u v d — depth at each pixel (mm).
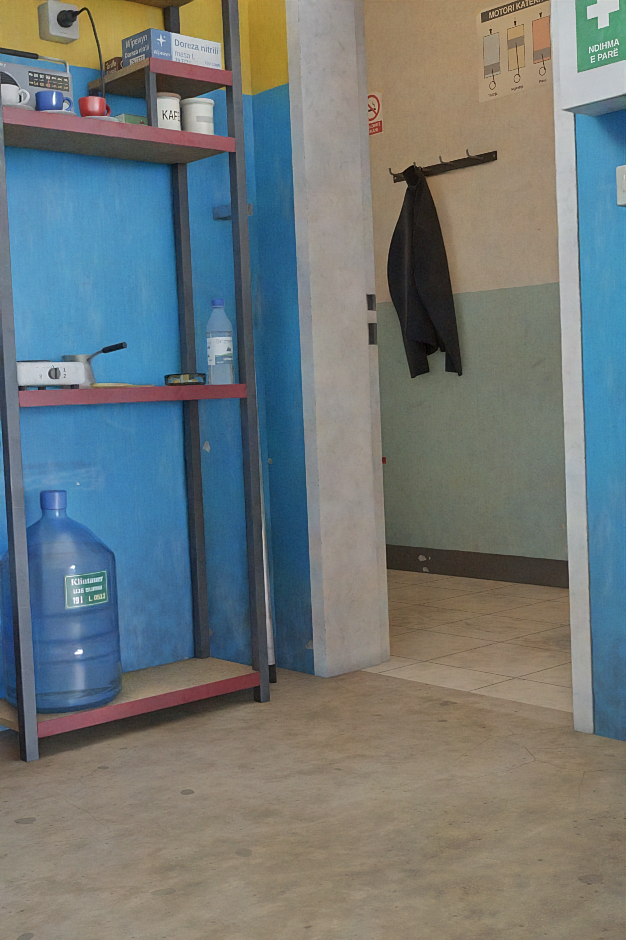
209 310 3306
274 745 2696
